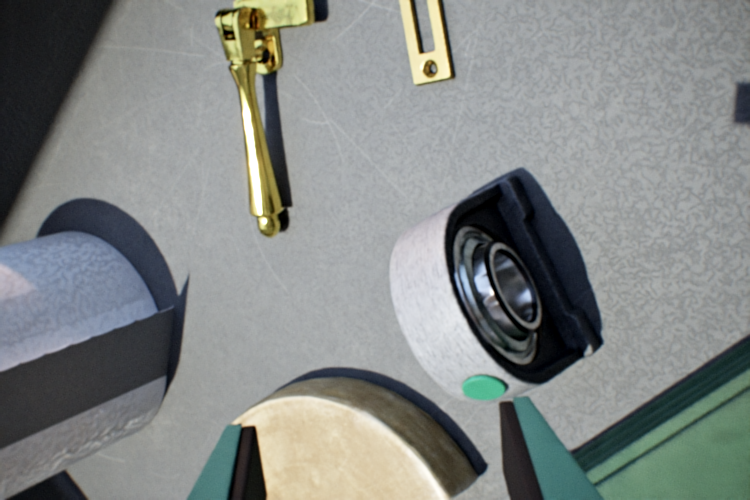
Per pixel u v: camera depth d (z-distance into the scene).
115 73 0.436
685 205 0.310
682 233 0.312
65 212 0.476
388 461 0.364
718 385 0.296
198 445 0.461
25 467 0.401
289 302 0.410
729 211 0.302
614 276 0.328
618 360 0.334
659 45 0.303
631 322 0.328
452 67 0.343
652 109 0.308
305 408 0.382
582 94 0.320
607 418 0.341
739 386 0.262
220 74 0.402
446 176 0.355
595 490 0.112
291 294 0.408
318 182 0.387
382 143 0.367
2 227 0.498
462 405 0.373
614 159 0.319
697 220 0.308
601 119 0.318
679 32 0.299
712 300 0.312
